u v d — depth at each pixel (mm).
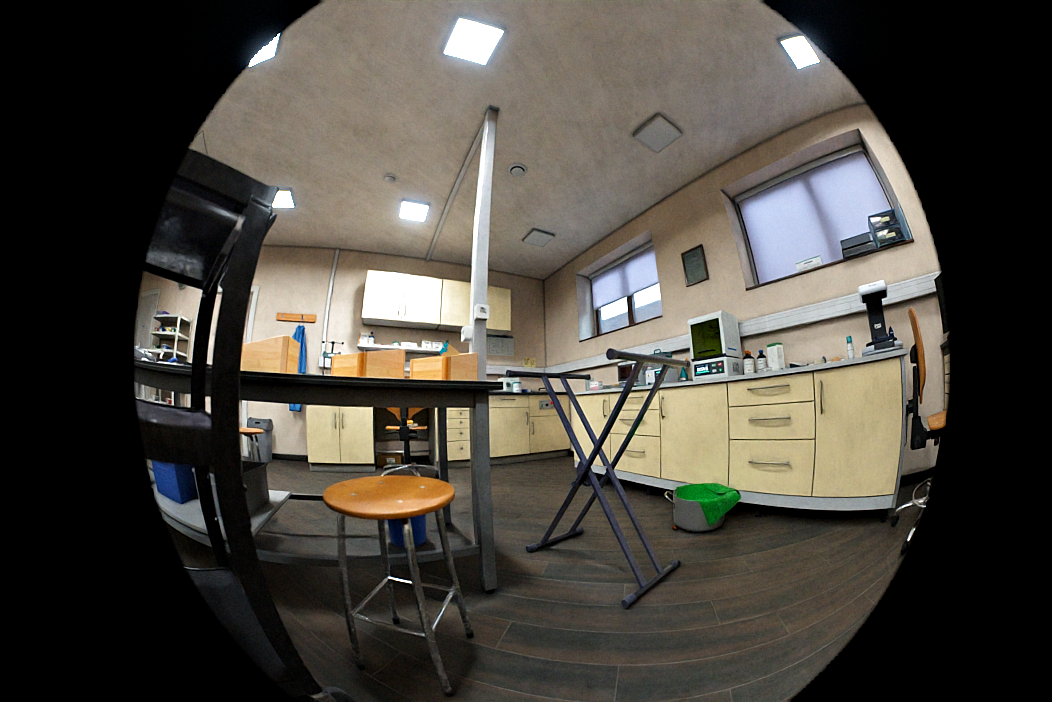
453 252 3812
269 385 675
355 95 1279
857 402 864
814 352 1498
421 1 712
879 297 843
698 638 564
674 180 2404
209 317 484
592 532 1498
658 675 458
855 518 794
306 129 1386
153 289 1293
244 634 174
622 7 839
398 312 3330
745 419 1443
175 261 205
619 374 2817
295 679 160
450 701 389
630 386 1011
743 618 577
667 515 1615
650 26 943
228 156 1115
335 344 3185
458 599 674
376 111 1487
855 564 487
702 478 1654
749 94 1237
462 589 945
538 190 2662
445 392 977
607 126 1851
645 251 3256
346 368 868
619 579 998
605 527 1552
